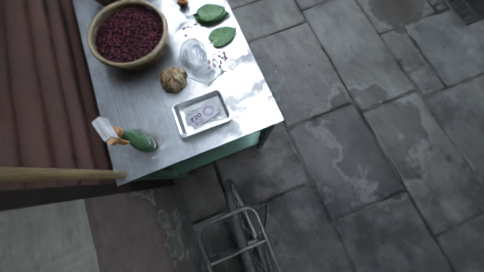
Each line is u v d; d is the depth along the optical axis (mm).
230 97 663
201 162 1070
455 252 1136
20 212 357
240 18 1543
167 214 917
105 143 753
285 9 1562
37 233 370
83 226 470
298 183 1235
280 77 1416
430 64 1436
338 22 1528
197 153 617
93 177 471
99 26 640
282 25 1525
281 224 1178
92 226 494
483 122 1327
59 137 566
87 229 477
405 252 1138
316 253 1140
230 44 713
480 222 1174
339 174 1248
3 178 295
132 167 608
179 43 716
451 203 1201
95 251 475
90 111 746
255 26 1524
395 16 1539
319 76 1417
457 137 1302
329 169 1257
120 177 575
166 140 628
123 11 650
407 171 1249
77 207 473
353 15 1543
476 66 1428
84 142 648
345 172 1251
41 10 693
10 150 424
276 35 1504
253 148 1291
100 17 633
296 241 1156
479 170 1248
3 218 330
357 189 1225
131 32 633
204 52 705
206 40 718
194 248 1070
